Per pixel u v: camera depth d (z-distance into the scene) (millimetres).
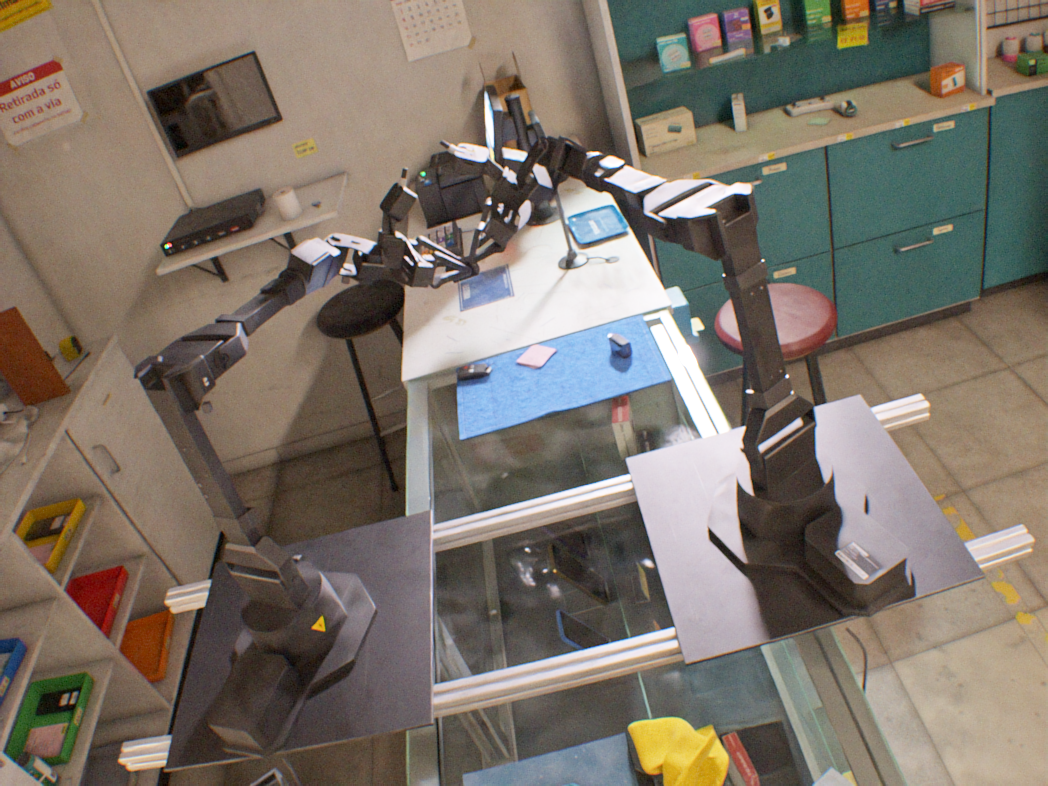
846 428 1139
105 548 2272
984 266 2722
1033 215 2619
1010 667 1722
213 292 2729
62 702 1864
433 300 1870
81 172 2415
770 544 998
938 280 2657
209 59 2285
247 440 3107
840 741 817
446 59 2391
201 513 2656
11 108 2253
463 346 1667
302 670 1019
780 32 2215
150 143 2401
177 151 2360
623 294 1673
